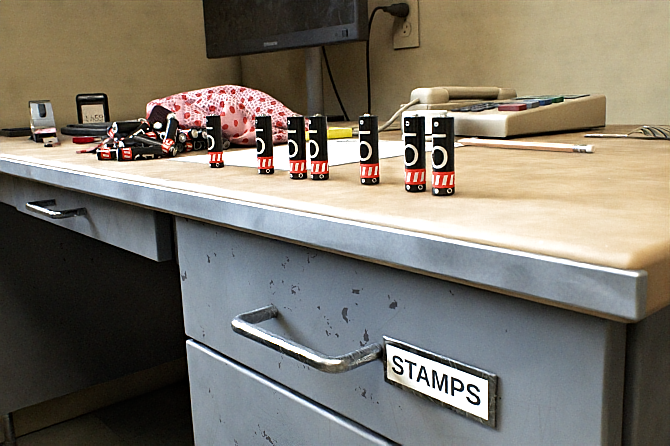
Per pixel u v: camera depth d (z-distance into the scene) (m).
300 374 0.480
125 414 1.719
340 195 0.436
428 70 1.388
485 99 1.014
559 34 1.155
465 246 0.318
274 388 0.510
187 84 1.806
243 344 0.535
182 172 0.604
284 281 0.477
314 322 0.457
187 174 0.587
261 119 0.552
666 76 1.031
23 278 1.526
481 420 0.354
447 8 1.327
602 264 0.269
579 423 0.311
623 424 0.316
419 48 1.398
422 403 0.389
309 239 0.411
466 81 1.319
